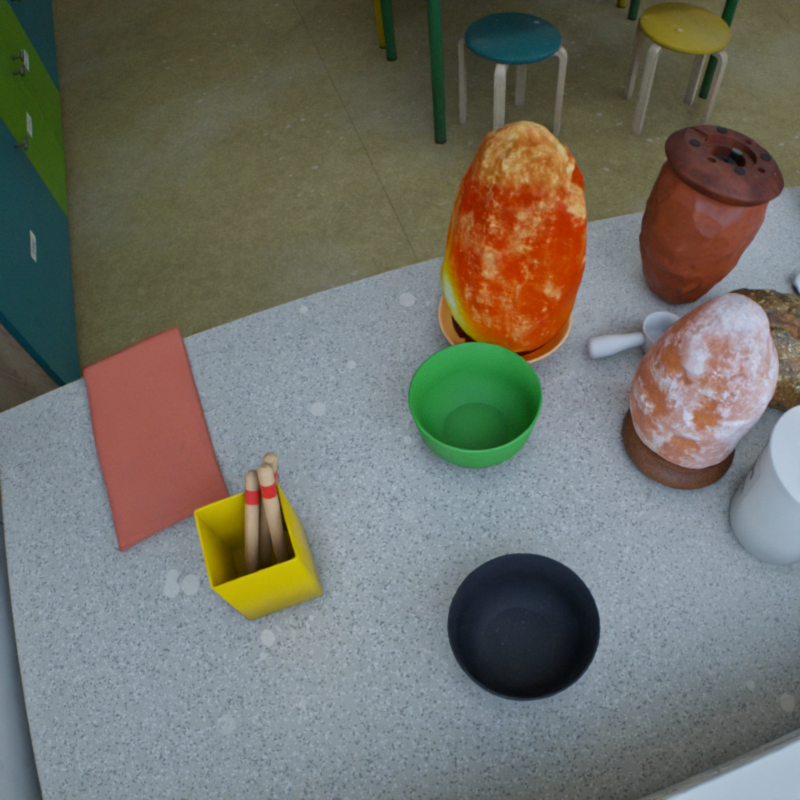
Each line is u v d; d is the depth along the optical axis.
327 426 0.698
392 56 2.150
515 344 0.663
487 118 2.051
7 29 1.655
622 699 0.614
